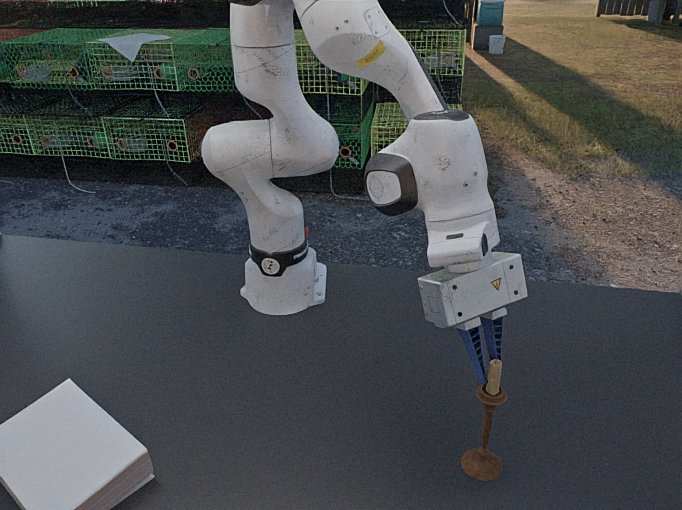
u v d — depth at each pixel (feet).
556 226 11.845
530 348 3.591
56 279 4.433
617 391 3.241
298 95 3.421
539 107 19.861
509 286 2.492
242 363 3.516
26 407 3.217
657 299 4.040
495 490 2.681
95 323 3.913
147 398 3.263
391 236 11.590
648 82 22.863
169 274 4.467
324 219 12.345
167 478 2.775
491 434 2.981
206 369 3.473
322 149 3.519
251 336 3.752
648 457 2.832
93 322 3.923
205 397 3.261
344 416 3.112
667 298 4.049
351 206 12.912
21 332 3.838
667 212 12.332
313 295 4.030
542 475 2.750
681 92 21.365
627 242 11.181
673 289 9.691
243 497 2.673
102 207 13.121
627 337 3.669
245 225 12.159
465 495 2.660
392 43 2.640
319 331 3.786
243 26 3.153
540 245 11.140
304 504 2.634
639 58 27.166
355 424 3.059
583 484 2.701
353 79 12.349
